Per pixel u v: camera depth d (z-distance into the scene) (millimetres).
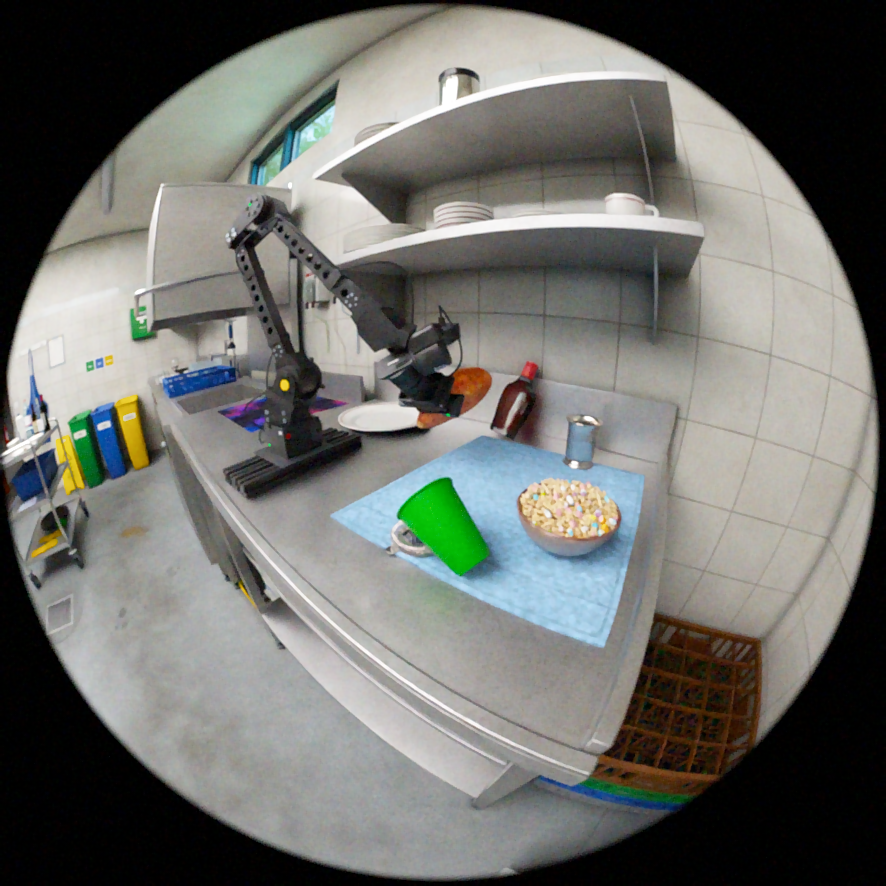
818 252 235
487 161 642
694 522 650
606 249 472
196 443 794
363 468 666
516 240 508
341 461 697
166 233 748
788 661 314
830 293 251
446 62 569
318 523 476
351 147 949
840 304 235
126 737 342
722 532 599
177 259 834
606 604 309
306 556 401
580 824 358
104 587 1003
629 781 325
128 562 1258
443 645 281
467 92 399
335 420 983
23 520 1067
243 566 873
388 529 464
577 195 597
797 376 392
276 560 374
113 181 872
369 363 1226
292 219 1309
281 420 602
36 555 715
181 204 741
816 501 390
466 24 420
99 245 1594
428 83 650
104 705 401
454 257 698
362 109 843
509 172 671
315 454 645
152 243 748
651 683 735
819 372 341
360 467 670
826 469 362
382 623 306
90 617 771
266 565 389
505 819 435
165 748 417
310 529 460
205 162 1384
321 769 582
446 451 754
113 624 821
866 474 226
